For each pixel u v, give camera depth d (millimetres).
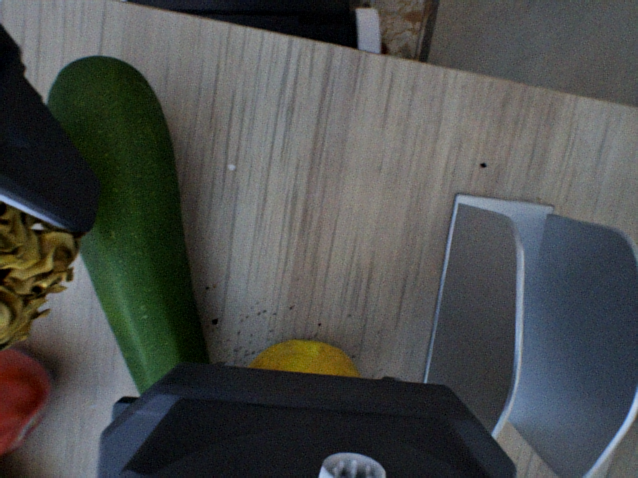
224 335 247
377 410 125
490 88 230
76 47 215
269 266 241
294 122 228
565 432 206
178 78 220
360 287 246
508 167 239
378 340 253
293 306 246
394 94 228
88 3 212
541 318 235
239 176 231
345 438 66
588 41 437
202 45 218
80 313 239
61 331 241
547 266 234
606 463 277
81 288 237
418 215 241
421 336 254
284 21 894
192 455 68
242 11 895
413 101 229
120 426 123
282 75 223
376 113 229
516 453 272
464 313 213
